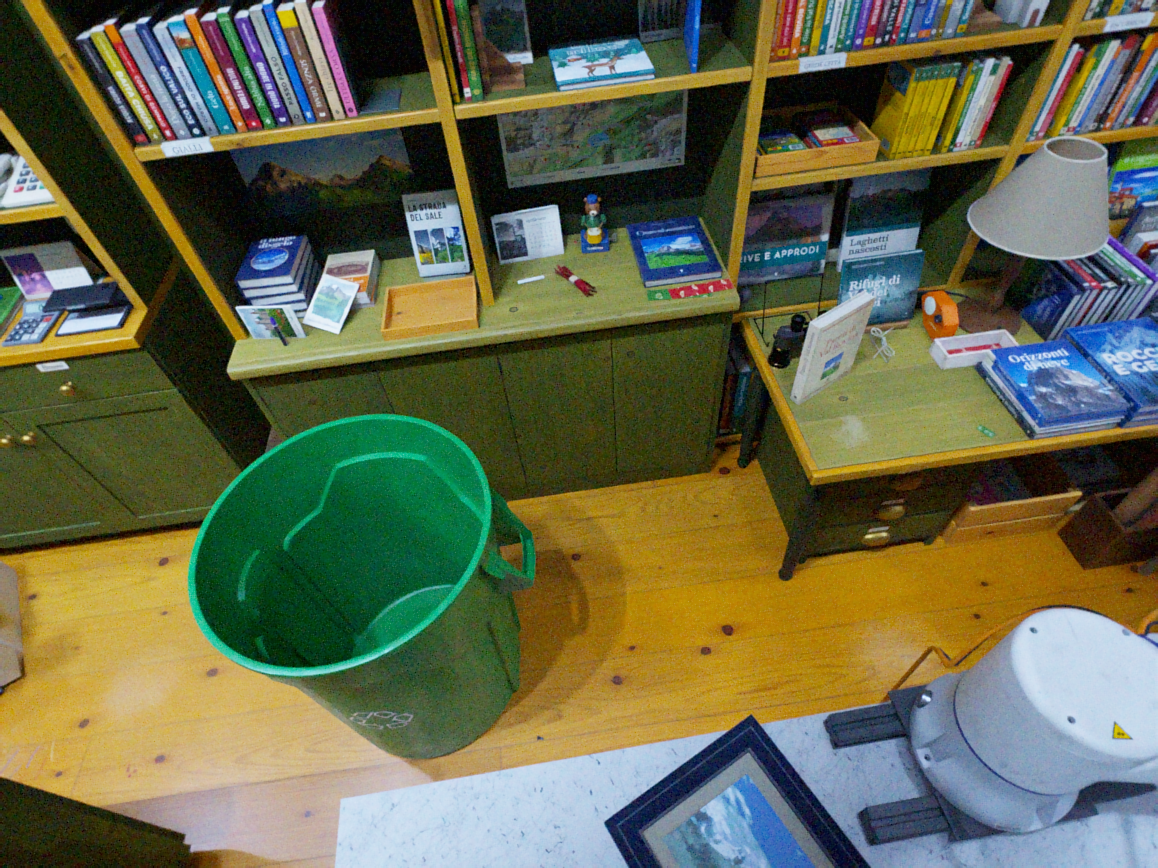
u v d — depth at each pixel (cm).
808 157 153.1
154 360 167.3
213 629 119.9
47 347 159.3
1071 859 82.8
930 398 159.1
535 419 195.9
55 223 170.1
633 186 182.0
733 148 154.5
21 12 136.5
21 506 205.2
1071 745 64.2
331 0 126.7
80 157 149.6
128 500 209.2
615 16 149.4
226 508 139.1
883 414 157.0
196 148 133.2
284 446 147.1
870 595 193.6
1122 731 62.6
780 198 181.1
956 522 195.1
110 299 158.9
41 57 141.6
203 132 133.6
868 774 90.9
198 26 119.2
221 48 122.0
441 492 165.1
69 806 124.1
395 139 164.3
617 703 179.0
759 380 194.6
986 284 187.6
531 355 176.0
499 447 203.9
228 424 199.3
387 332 163.7
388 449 158.6
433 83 129.0
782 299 188.8
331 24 124.2
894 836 82.6
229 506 139.9
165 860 147.6
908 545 203.5
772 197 180.9
